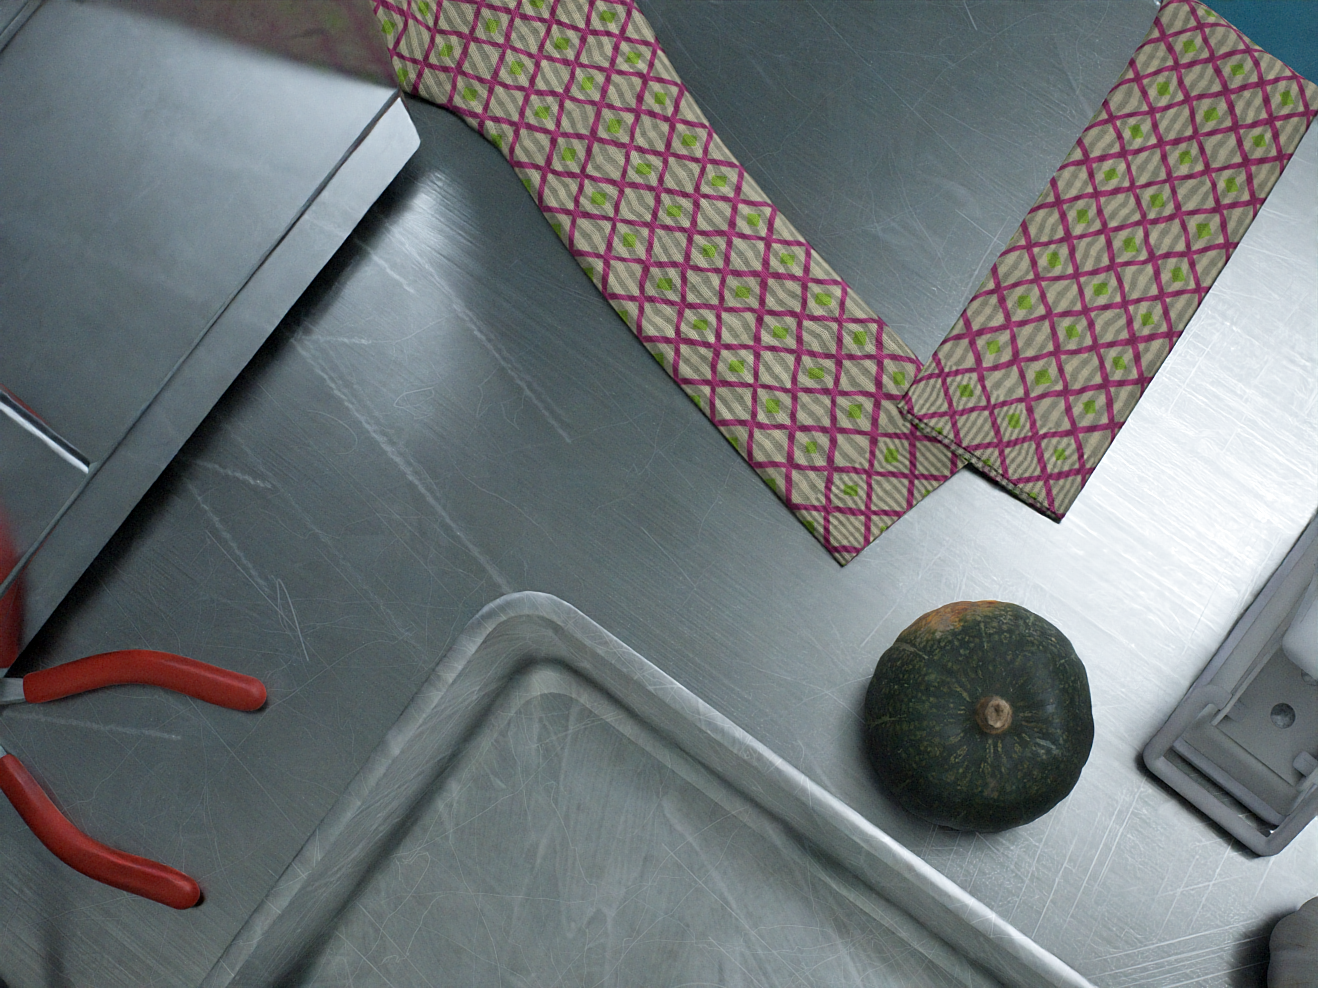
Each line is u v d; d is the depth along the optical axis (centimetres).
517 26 69.4
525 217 68.3
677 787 63.1
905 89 68.9
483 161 68.9
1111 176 67.4
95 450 59.6
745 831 62.7
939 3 69.7
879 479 65.2
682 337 66.5
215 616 65.4
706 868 62.5
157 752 64.4
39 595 62.3
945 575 64.8
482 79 69.0
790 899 62.1
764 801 61.2
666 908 62.2
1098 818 62.8
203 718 64.6
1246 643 62.4
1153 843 62.5
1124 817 62.7
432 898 62.6
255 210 59.3
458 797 63.3
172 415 63.1
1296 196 67.5
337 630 65.1
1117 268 66.6
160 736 64.5
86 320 54.1
